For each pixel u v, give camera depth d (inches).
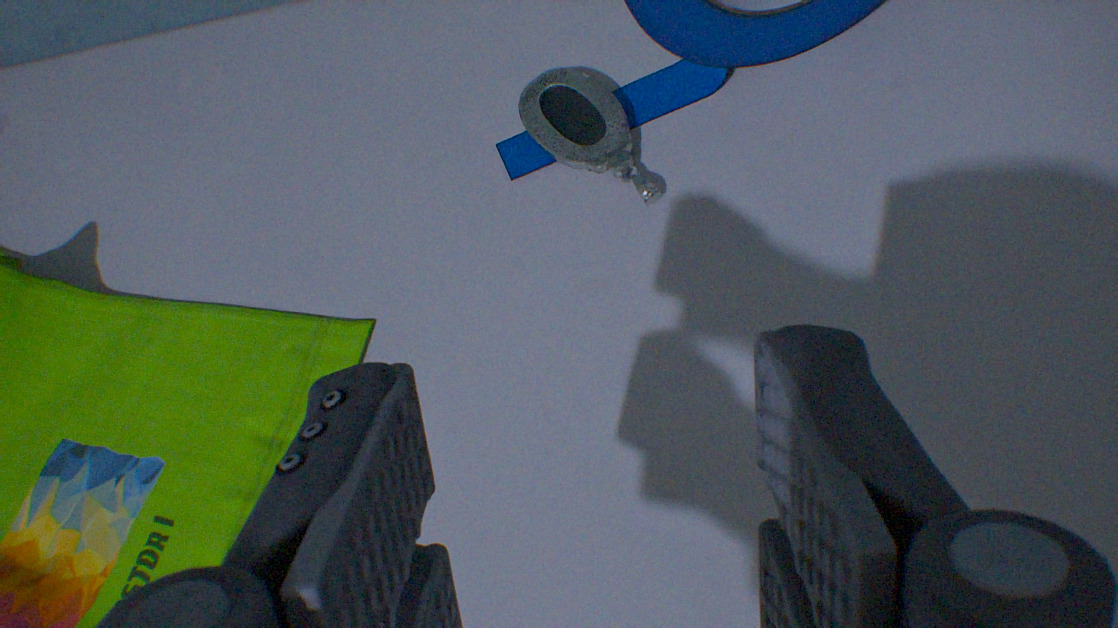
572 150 11.23
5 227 14.52
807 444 3.95
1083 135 9.53
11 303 12.21
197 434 10.96
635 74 11.97
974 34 10.62
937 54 10.64
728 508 8.68
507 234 11.25
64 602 10.27
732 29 10.71
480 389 10.22
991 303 8.91
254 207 12.94
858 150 10.29
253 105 14.16
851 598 3.44
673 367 9.62
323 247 12.11
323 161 12.99
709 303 9.88
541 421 9.77
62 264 13.61
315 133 13.36
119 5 21.32
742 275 9.93
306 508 3.85
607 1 12.87
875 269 9.48
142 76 15.52
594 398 9.72
